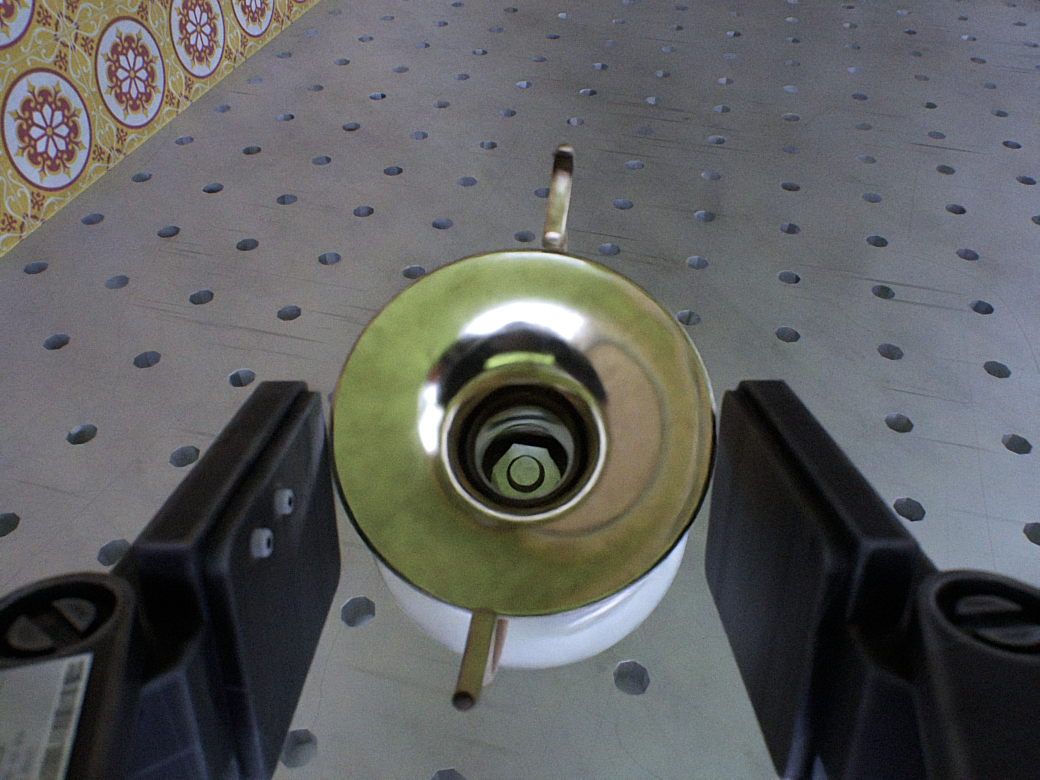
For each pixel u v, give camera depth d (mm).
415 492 104
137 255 436
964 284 429
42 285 416
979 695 53
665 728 256
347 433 105
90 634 61
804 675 73
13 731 50
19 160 433
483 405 118
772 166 517
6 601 63
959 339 396
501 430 129
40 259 432
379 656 272
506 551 101
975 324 405
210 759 69
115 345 383
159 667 64
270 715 80
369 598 288
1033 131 559
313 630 97
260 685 77
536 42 659
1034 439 349
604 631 137
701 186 498
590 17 701
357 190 488
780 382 99
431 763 247
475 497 108
